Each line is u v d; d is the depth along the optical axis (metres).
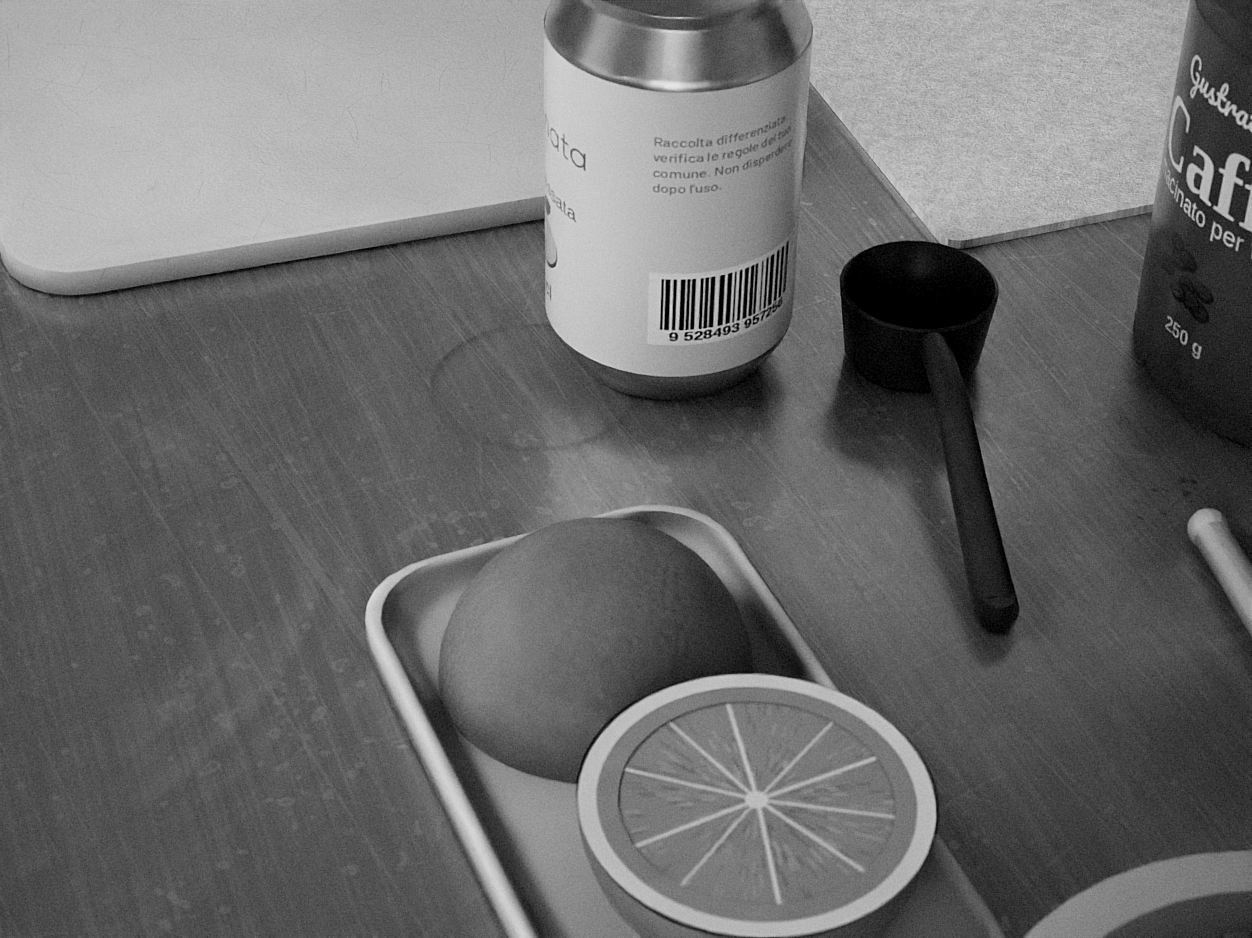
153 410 0.654
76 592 0.598
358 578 0.604
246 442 0.644
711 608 0.554
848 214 0.731
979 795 0.552
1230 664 0.586
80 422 0.649
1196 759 0.562
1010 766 0.559
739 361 0.649
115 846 0.536
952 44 0.804
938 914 0.519
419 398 0.660
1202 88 0.612
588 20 0.598
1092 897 0.444
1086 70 0.792
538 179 0.726
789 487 0.634
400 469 0.637
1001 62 0.795
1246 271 0.619
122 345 0.675
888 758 0.506
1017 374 0.672
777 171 0.620
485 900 0.526
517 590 0.550
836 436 0.650
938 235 0.720
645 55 0.592
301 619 0.592
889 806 0.496
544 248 0.715
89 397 0.657
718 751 0.507
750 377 0.669
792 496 0.631
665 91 0.593
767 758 0.506
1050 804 0.550
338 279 0.701
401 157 0.734
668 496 0.630
